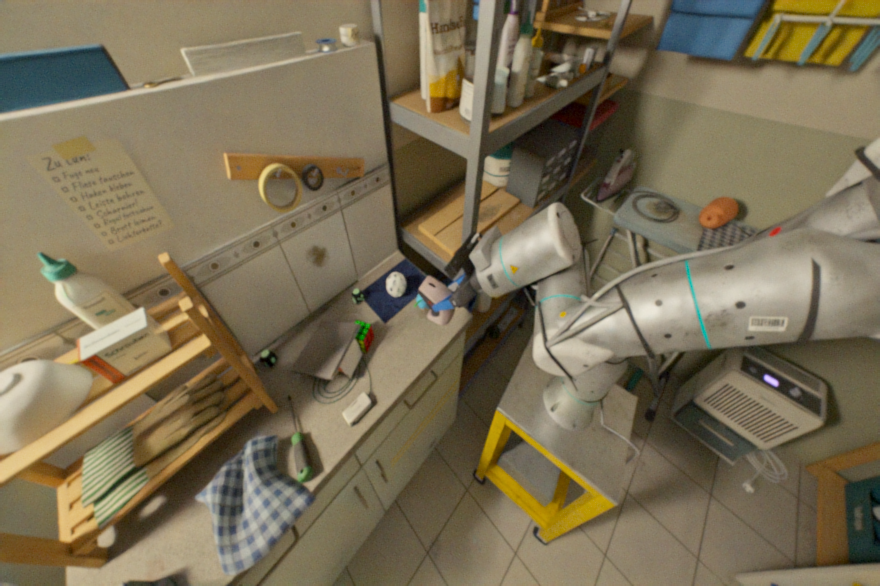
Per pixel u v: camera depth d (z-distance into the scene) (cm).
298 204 71.0
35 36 42.9
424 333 89.7
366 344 83.8
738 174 121.5
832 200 34.7
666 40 97.4
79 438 62.5
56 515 72.4
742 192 123.0
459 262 61.4
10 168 42.6
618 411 90.1
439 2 65.1
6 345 49.9
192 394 67.6
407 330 90.5
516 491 122.7
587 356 44.8
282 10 61.1
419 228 109.7
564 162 126.3
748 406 130.4
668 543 131.0
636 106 135.2
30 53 41.2
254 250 71.5
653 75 126.6
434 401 110.8
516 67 73.8
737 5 82.5
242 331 78.9
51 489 69.2
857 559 120.2
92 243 51.5
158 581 55.3
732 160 121.0
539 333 50.0
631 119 138.6
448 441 156.2
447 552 128.4
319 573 97.9
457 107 79.7
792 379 124.7
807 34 84.0
